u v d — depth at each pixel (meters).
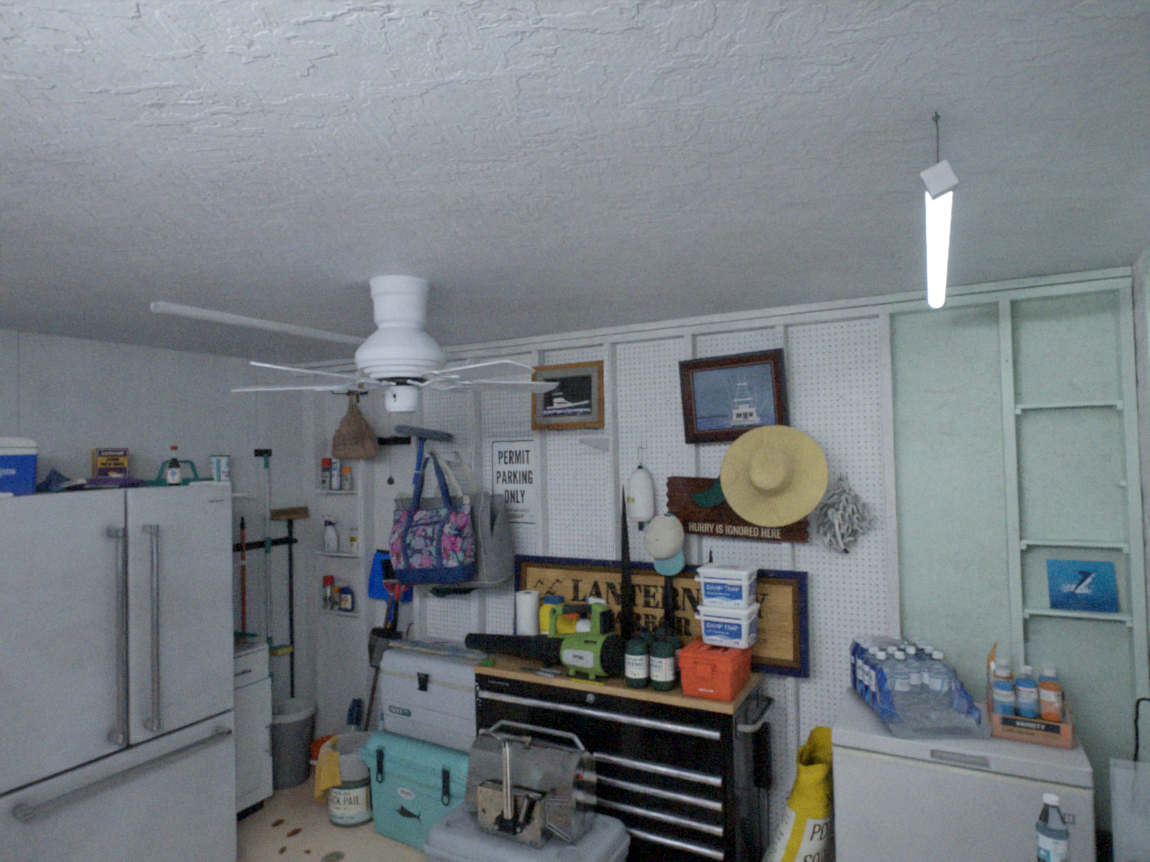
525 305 2.810
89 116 1.198
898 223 1.880
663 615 3.131
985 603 2.651
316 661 4.257
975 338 2.677
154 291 2.437
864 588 2.839
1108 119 1.299
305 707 4.155
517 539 3.648
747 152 1.406
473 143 1.337
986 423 2.656
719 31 0.997
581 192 1.602
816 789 2.391
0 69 1.050
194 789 2.878
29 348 3.133
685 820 2.578
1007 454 2.547
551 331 3.425
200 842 2.894
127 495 2.695
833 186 1.601
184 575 2.870
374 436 3.939
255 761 3.636
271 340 3.496
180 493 2.867
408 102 1.176
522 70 1.086
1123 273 2.390
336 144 1.327
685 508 3.108
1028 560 2.587
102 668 2.583
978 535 2.665
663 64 1.078
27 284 2.302
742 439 2.818
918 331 2.771
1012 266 2.368
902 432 2.795
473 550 3.328
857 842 2.284
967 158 1.461
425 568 3.319
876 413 2.824
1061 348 2.546
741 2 0.933
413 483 3.824
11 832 2.317
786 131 1.317
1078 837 2.002
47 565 2.435
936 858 2.174
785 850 2.434
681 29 0.990
